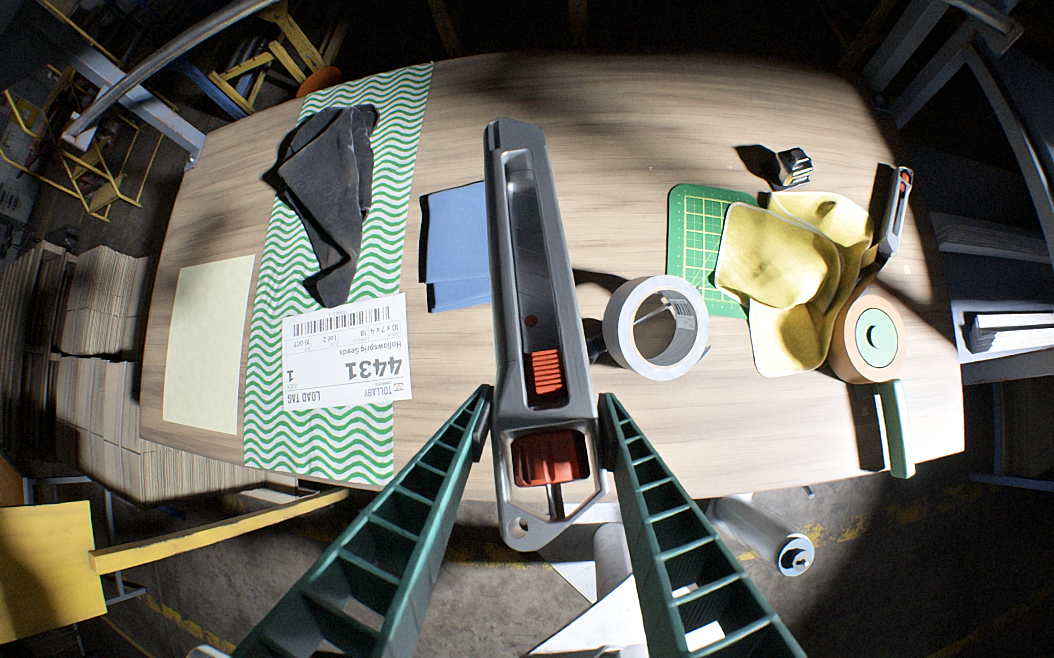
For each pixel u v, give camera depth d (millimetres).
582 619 532
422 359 475
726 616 52
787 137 485
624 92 524
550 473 105
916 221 439
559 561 1212
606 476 103
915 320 414
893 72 431
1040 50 677
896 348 362
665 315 455
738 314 443
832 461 397
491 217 146
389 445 457
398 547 60
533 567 1226
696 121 503
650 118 510
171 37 1045
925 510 1068
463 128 537
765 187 473
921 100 475
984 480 952
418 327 483
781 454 408
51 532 285
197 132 604
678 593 525
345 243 484
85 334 838
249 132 607
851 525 1116
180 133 557
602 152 506
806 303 437
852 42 1250
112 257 956
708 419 426
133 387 752
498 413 112
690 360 398
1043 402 768
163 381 521
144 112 459
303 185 504
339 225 492
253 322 514
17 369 720
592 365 453
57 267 941
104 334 932
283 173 502
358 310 494
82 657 1106
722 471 413
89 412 762
